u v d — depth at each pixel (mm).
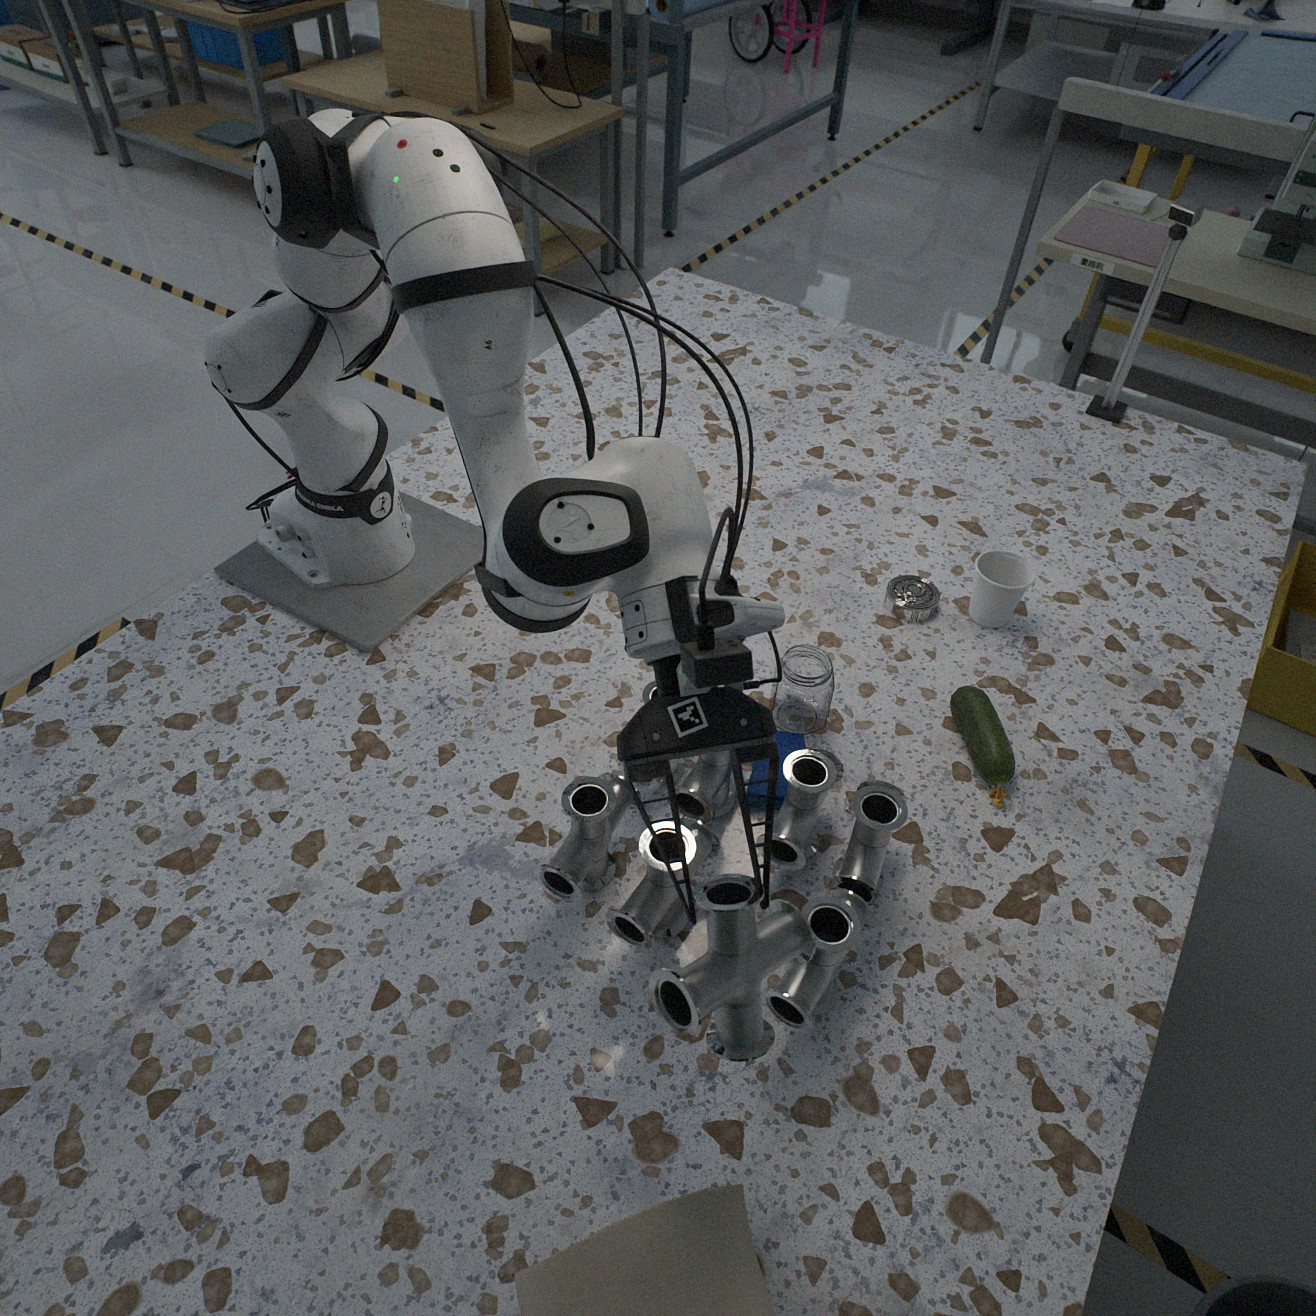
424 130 784
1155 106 2764
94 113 4645
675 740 770
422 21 3416
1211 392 2859
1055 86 5428
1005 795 1147
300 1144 865
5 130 4915
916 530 1525
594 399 1756
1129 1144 1722
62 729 1177
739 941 748
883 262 4252
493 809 1121
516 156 3402
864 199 4745
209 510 2854
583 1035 944
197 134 4454
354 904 1031
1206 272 2511
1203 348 3470
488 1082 910
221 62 5251
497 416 861
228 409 3228
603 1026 951
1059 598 1425
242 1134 868
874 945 1023
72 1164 844
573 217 4448
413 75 3575
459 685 1254
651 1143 879
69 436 3084
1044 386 1851
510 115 3533
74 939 990
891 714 1251
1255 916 2056
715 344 1916
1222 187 5100
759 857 1091
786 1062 934
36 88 4784
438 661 1282
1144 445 1721
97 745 1163
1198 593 1446
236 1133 869
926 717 1250
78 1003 944
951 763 1199
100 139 4714
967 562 1474
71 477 2937
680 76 3898
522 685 1258
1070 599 1424
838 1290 804
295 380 1121
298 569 1365
